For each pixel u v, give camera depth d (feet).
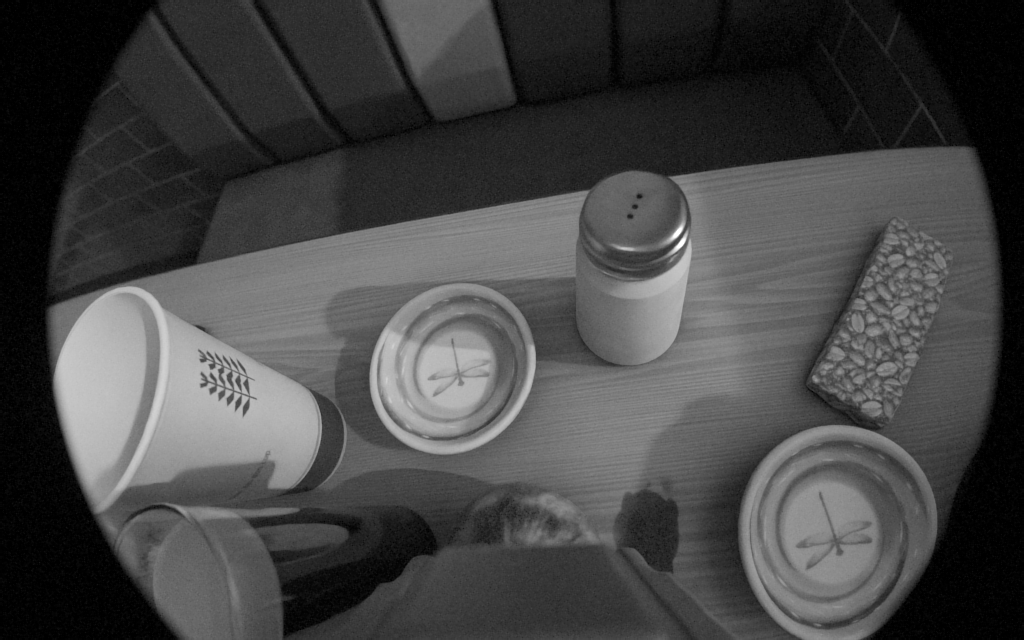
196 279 1.068
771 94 2.097
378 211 2.290
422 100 2.367
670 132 2.113
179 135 2.276
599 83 2.246
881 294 0.659
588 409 0.736
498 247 0.905
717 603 0.582
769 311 0.737
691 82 2.240
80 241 3.841
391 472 0.761
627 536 0.644
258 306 0.981
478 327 0.807
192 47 1.842
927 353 0.646
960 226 0.711
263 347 0.931
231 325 0.977
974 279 0.668
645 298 0.512
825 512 0.574
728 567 0.598
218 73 1.987
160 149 2.932
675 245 0.451
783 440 0.652
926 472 0.578
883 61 1.544
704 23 1.887
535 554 0.212
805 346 0.700
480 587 0.168
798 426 0.654
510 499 0.535
